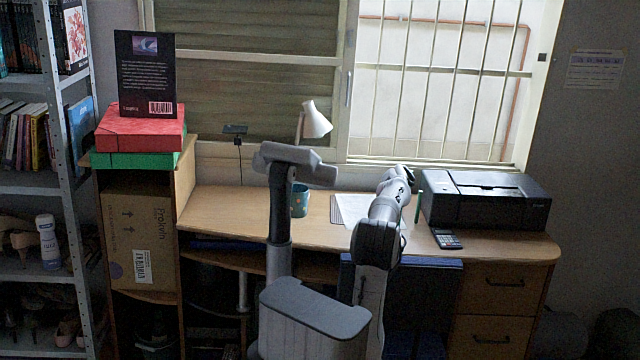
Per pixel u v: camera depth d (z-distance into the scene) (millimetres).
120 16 1814
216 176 2063
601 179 2096
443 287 1572
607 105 1972
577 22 1847
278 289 945
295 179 1064
